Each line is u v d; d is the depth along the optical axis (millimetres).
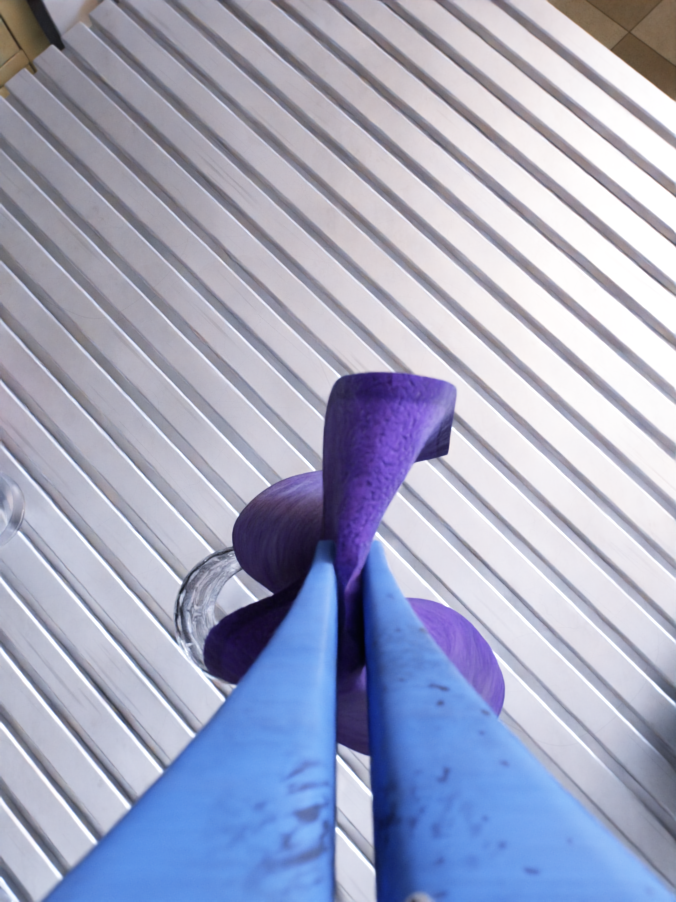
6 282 613
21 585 573
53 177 630
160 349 593
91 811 526
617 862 67
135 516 579
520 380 571
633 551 541
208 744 84
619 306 579
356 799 518
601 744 517
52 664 548
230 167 622
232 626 155
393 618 111
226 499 578
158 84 651
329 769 85
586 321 590
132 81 644
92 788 529
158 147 630
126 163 642
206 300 612
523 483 564
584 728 526
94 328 600
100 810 526
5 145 652
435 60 632
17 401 592
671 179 598
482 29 637
